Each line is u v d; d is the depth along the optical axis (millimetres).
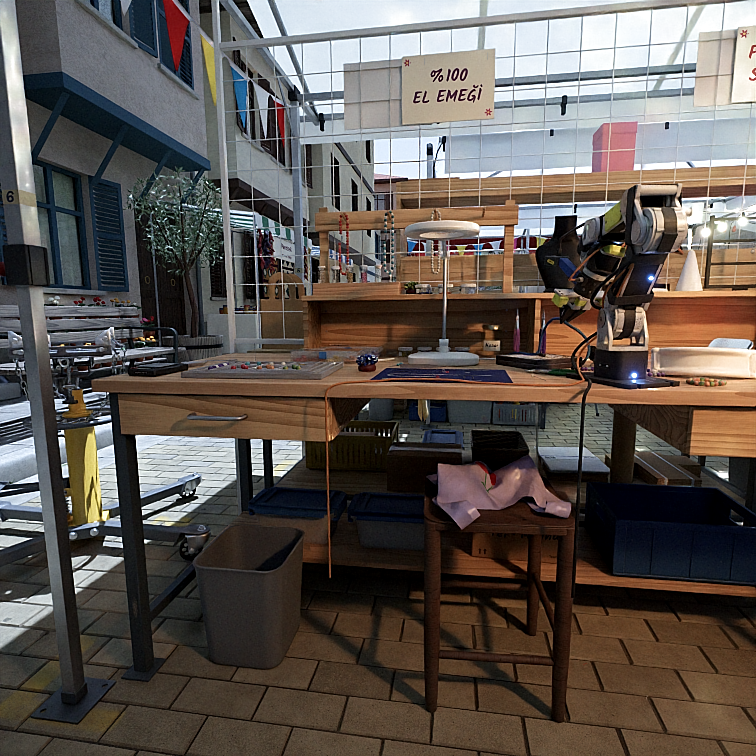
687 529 1260
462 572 1358
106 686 1145
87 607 1453
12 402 4181
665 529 1274
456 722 1039
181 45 1505
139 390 1043
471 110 1533
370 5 2186
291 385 987
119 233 6100
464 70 1519
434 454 1901
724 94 1430
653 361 1073
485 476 1130
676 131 3046
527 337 1547
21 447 2766
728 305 1463
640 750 970
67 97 4633
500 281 1669
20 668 1204
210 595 1170
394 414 4140
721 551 1259
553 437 3361
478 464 1145
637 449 3062
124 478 1107
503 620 1379
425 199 1688
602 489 1565
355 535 1568
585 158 3144
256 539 1378
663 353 1059
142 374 1103
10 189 923
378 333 1643
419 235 1069
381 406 3869
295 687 1142
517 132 3190
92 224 5644
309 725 1035
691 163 4585
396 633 1327
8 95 898
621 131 1577
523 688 1132
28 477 2610
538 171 4848
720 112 2592
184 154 6510
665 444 3168
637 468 2065
